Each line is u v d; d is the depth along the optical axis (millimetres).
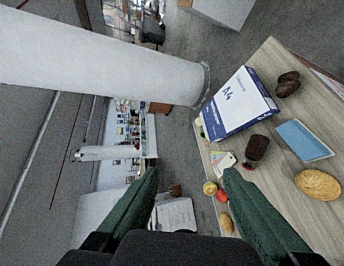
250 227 64
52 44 1260
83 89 1646
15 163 2819
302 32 936
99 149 6431
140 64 1622
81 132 6464
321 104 285
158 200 3047
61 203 4733
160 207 2264
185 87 1976
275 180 372
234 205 87
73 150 5617
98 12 6792
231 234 529
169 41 4435
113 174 9687
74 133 5679
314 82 296
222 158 575
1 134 2503
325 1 826
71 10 5171
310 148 278
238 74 446
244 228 71
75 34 1352
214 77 1938
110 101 12911
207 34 2147
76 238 5617
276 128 344
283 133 328
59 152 4530
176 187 3107
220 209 597
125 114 12785
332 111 269
